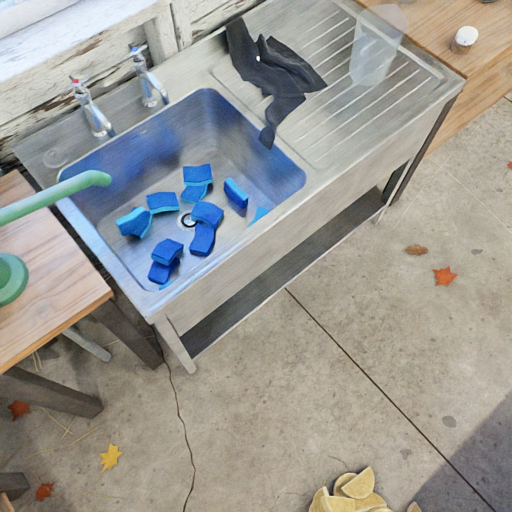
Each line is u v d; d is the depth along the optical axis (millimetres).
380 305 2030
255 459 1766
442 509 1696
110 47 1329
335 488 1699
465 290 2058
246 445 1787
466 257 2128
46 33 1132
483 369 1909
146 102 1352
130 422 1827
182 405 1852
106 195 1457
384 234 2184
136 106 1362
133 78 1464
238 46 1447
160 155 1492
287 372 1905
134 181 1497
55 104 1346
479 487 1726
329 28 1504
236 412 1839
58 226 1187
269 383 1886
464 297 2044
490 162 2357
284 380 1891
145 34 1376
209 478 1740
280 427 1814
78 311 1087
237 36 1438
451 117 2102
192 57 1405
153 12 1198
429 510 1695
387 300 2039
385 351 1941
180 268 1441
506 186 2294
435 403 1851
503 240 2165
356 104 1367
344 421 1822
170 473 1749
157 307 1088
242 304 1825
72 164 1277
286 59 1420
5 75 1073
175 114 1405
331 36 1490
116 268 1134
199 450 1781
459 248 2149
